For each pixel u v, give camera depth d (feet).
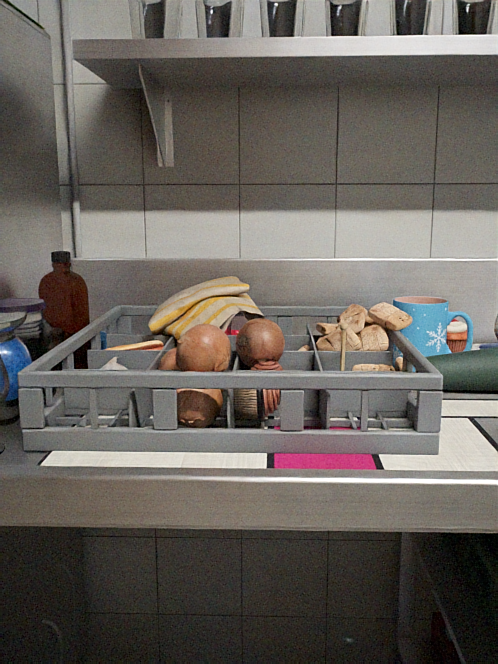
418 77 3.925
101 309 4.470
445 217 4.384
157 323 3.600
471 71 3.746
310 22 4.174
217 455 2.494
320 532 4.866
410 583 4.631
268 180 4.377
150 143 4.357
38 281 3.859
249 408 2.690
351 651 5.053
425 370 2.559
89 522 2.272
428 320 3.618
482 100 4.231
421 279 4.354
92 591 5.029
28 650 3.716
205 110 4.303
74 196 4.368
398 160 4.322
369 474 2.240
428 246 4.426
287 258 4.366
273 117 4.297
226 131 4.324
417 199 4.367
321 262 4.355
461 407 3.064
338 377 2.443
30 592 3.743
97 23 4.220
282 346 3.090
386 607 4.969
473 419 2.895
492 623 3.247
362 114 4.273
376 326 3.299
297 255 4.469
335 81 4.049
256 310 3.743
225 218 4.436
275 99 4.274
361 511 2.225
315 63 3.516
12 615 3.484
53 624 3.928
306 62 3.490
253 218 4.430
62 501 2.257
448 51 3.322
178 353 2.743
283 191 4.388
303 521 2.240
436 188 4.349
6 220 3.393
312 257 4.468
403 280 4.359
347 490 2.212
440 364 3.251
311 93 4.259
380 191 4.366
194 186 4.402
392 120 4.274
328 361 3.264
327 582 4.945
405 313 3.295
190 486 2.229
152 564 4.966
